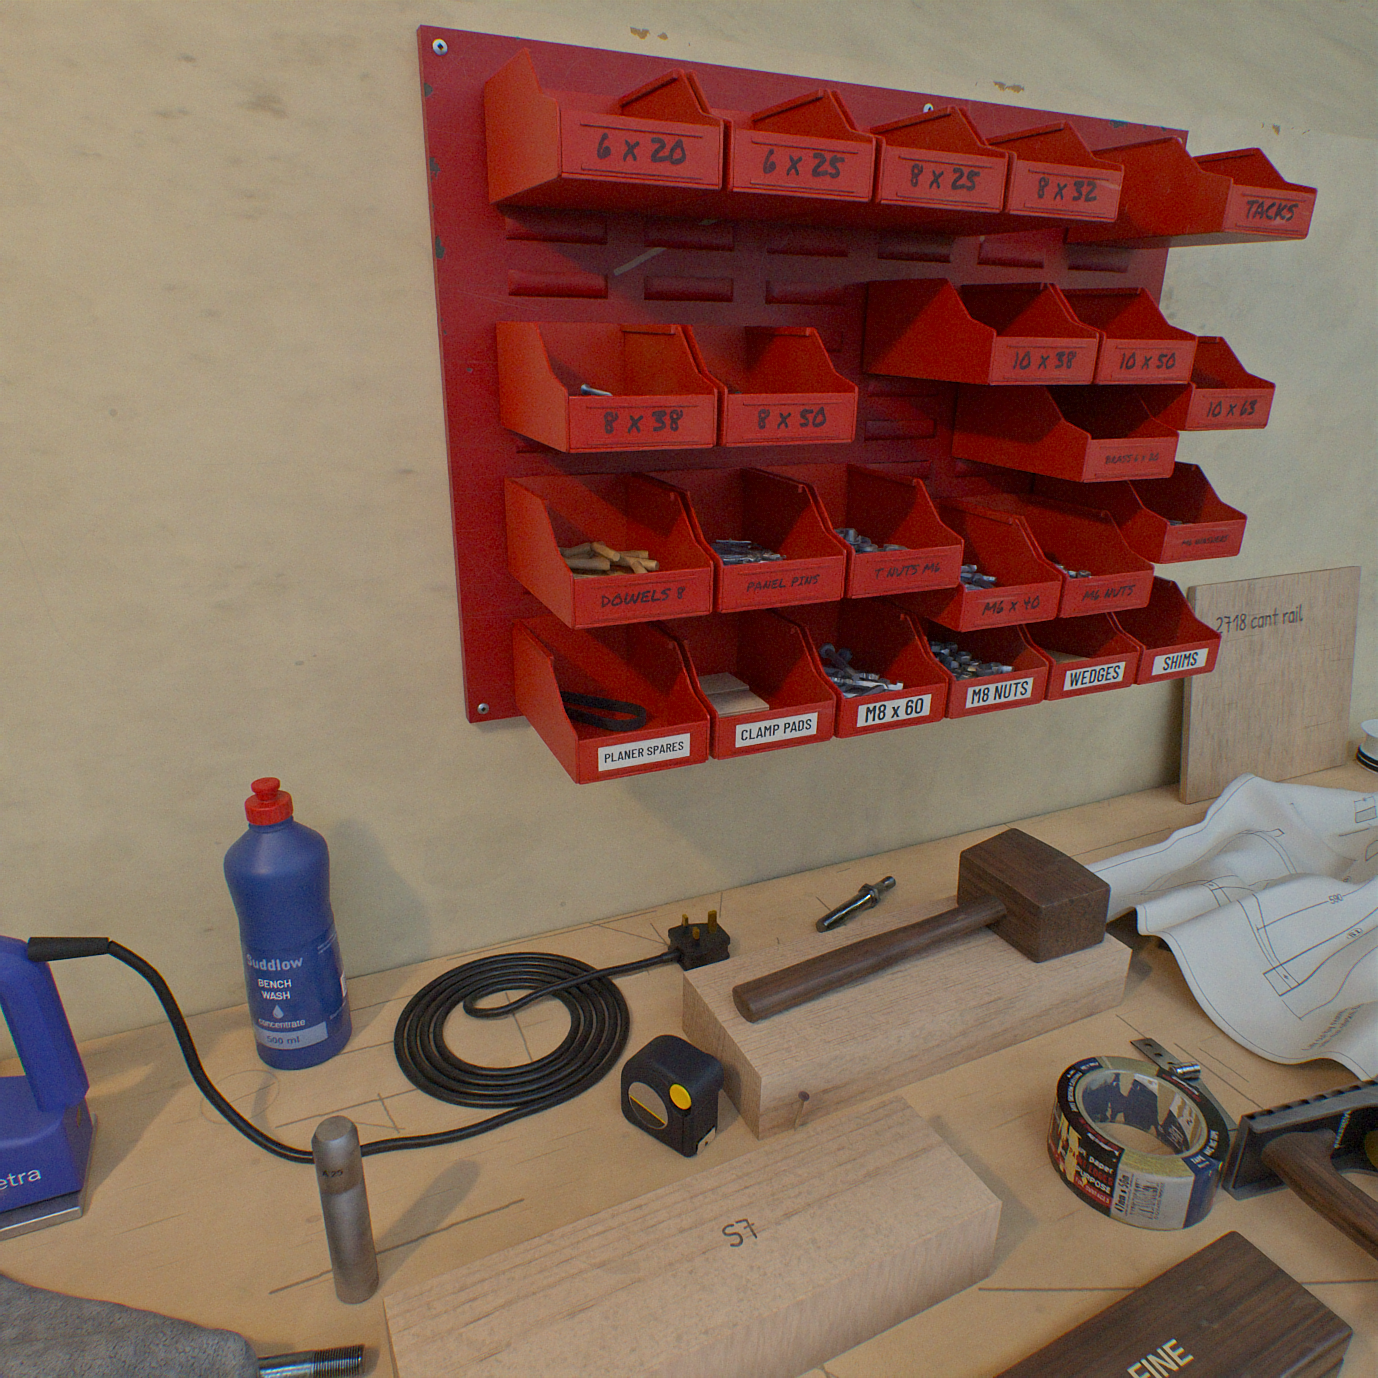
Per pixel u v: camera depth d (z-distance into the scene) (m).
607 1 0.710
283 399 0.684
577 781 0.671
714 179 0.574
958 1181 0.579
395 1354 0.476
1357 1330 0.558
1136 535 0.861
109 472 0.655
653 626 0.774
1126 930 0.936
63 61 0.575
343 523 0.728
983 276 0.871
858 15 0.826
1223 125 0.946
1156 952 0.903
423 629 0.780
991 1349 0.545
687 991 0.770
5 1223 0.601
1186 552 0.852
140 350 0.639
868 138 0.611
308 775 0.781
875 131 0.765
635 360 0.732
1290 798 1.089
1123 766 1.206
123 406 0.646
